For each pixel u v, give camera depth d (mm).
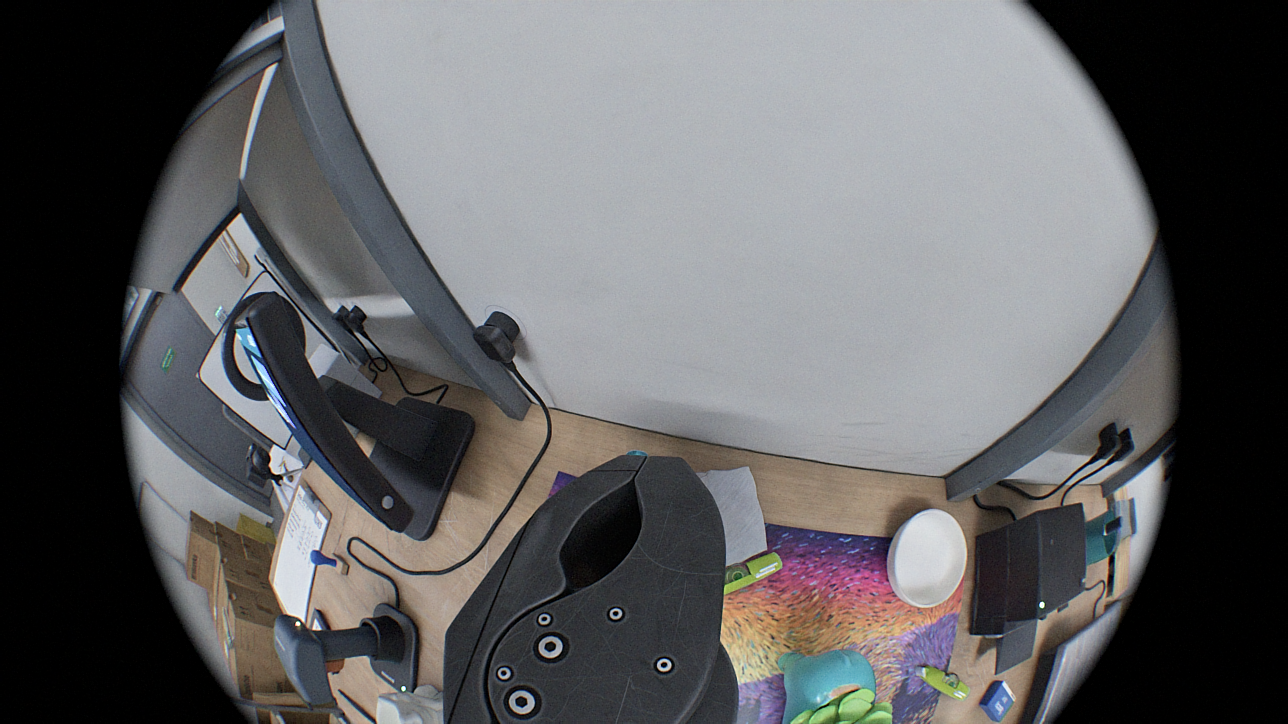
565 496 103
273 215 225
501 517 340
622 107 111
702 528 83
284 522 341
